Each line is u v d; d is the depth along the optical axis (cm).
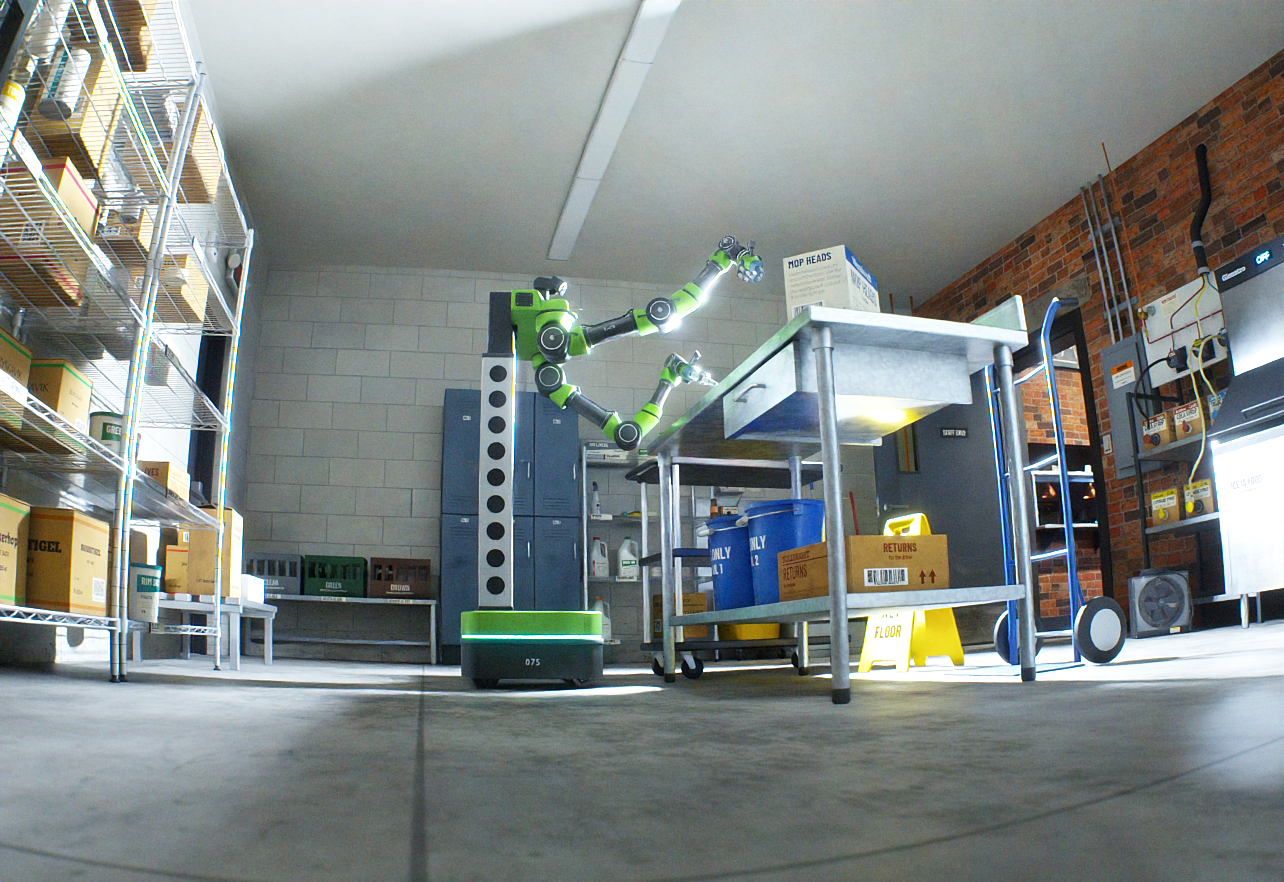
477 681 280.2
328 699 201.5
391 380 618.3
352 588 542.6
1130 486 481.5
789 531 271.0
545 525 577.6
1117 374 480.6
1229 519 310.8
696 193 545.7
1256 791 50.5
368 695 224.7
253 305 572.4
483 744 125.2
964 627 583.5
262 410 588.3
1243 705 95.1
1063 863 44.9
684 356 681.5
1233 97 380.8
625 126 466.9
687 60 407.3
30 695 128.3
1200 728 84.8
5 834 41.9
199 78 229.4
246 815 62.8
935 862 50.1
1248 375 324.0
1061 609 724.9
